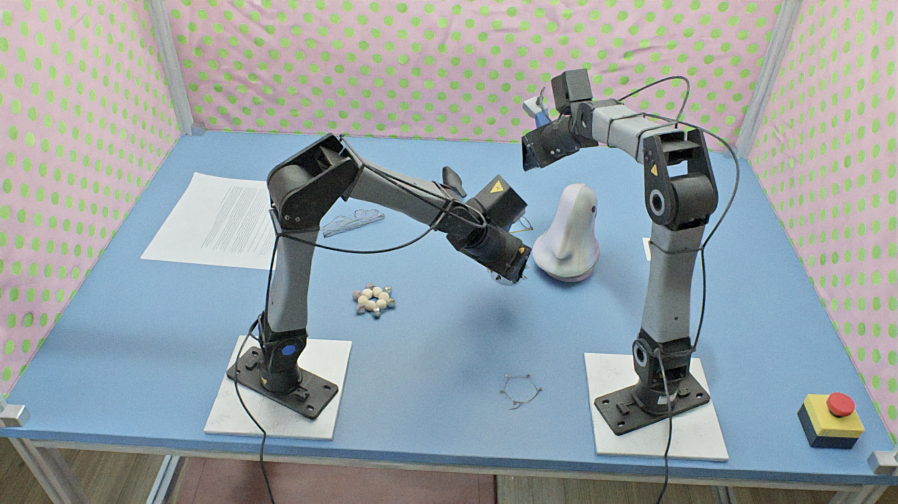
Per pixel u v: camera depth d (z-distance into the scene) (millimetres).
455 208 1053
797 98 1491
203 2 1587
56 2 1225
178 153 1727
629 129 1011
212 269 1395
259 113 1772
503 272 1195
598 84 1670
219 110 1772
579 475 1112
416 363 1215
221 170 1671
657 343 1044
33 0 1160
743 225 1539
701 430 1104
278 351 1062
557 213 1331
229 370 1170
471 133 1778
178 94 1714
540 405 1150
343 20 1599
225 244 1456
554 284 1379
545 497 1930
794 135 1498
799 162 1470
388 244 1466
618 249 1466
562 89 1209
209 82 1721
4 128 1104
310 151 953
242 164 1693
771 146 1612
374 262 1421
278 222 949
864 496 1113
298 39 1635
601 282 1386
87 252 1371
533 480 1971
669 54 1611
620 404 1119
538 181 1658
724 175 1693
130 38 1501
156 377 1180
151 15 1582
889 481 1064
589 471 1085
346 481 1949
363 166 916
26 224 1173
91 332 1257
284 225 933
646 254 1455
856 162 1249
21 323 1172
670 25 1566
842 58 1311
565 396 1165
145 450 1132
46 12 1198
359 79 1695
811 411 1094
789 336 1280
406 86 1701
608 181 1663
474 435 1102
